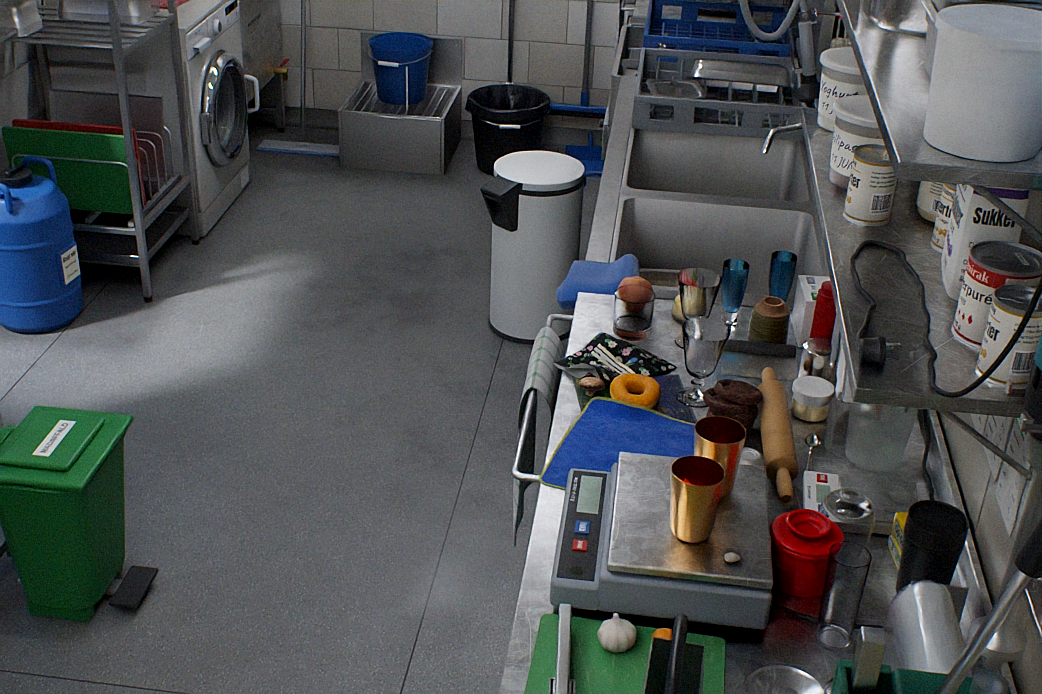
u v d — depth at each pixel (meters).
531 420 2.777
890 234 2.011
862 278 1.872
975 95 1.427
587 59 5.823
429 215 5.368
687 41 4.271
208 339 4.404
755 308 2.617
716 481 1.882
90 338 4.386
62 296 4.376
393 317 4.581
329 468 3.763
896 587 1.955
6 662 3.036
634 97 3.752
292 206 5.407
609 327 2.682
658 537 1.902
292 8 5.949
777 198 3.880
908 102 1.635
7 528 3.009
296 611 3.221
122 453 3.152
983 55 1.403
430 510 3.601
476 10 5.835
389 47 5.844
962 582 1.981
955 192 1.835
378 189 5.594
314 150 5.929
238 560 3.387
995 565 1.898
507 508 3.619
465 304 4.684
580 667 1.789
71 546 3.014
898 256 1.941
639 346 2.616
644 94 4.038
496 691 3.002
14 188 4.229
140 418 3.964
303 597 3.268
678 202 3.333
